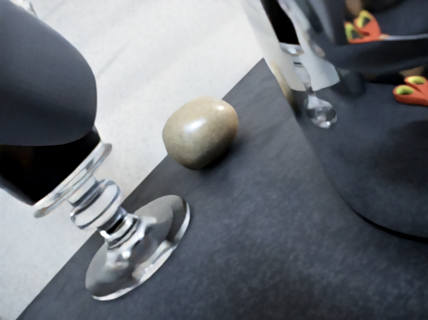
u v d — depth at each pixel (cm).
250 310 12.0
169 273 16.9
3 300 24.4
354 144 9.0
